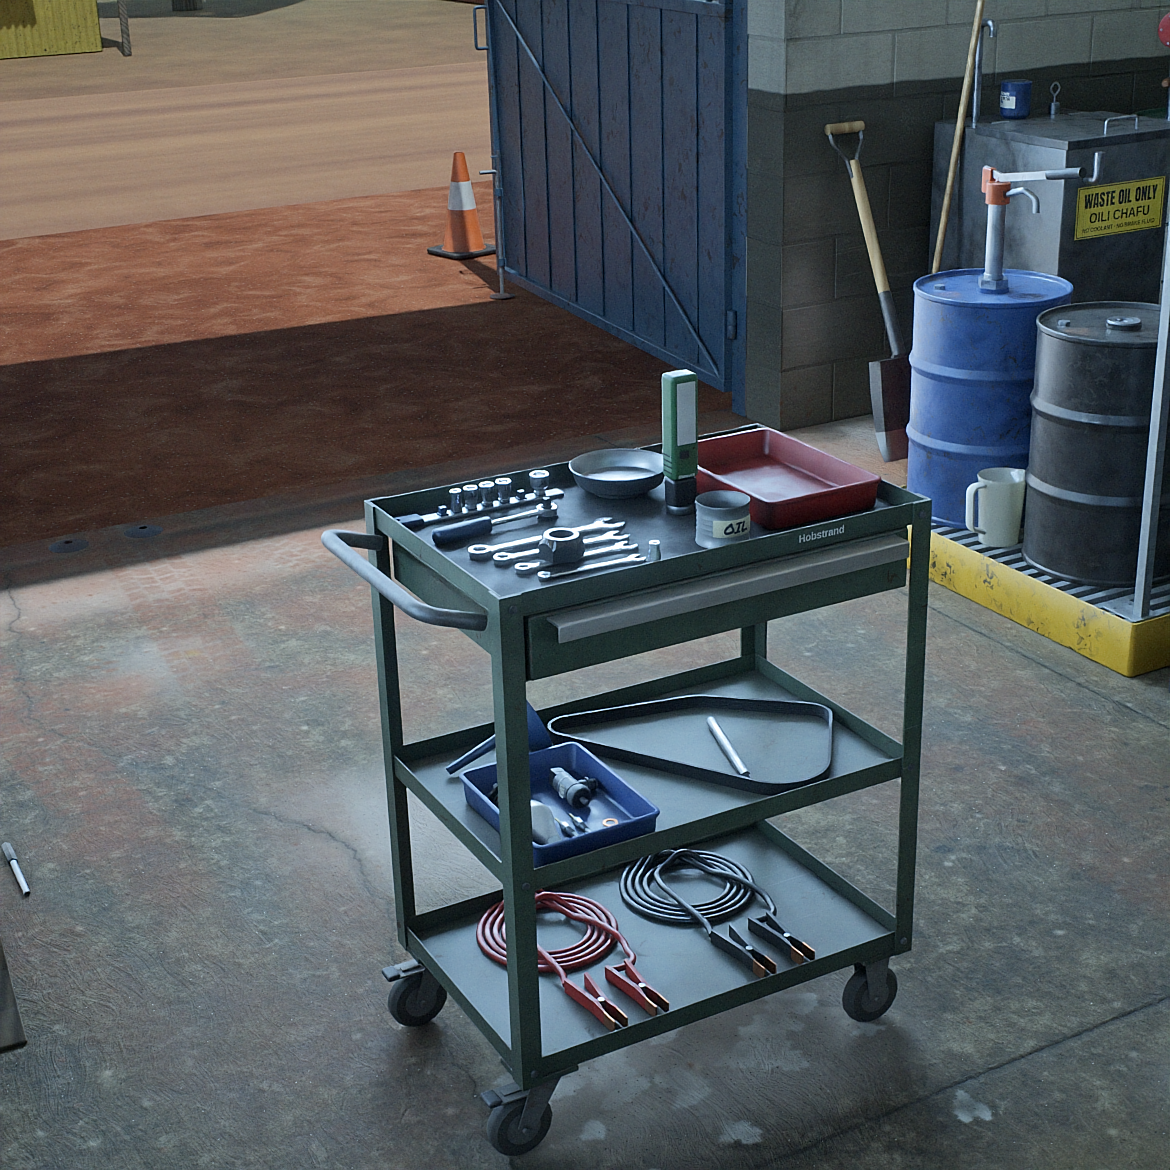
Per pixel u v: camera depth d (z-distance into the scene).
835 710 2.883
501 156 7.529
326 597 4.619
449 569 2.403
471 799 2.648
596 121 6.582
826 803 3.560
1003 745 3.766
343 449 5.783
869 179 5.655
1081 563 4.208
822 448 5.637
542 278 7.349
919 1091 2.735
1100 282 5.402
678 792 2.686
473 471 5.523
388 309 7.539
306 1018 2.950
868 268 5.763
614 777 2.646
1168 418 4.056
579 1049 2.578
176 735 3.915
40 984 3.060
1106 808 3.511
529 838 2.410
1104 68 5.968
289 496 5.355
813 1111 2.699
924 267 5.870
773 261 5.634
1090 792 3.571
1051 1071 2.770
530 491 2.730
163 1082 2.806
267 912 3.249
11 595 4.692
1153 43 6.035
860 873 3.316
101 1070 2.838
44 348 7.094
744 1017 2.919
